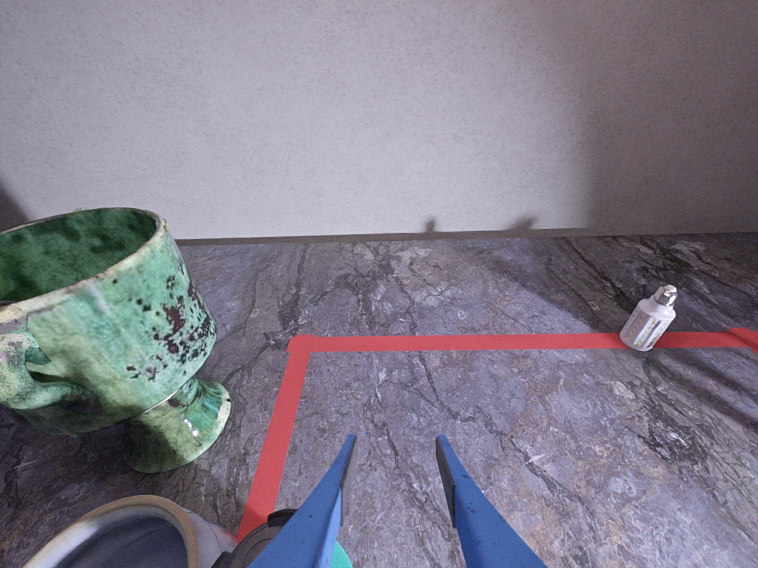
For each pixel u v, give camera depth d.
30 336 0.236
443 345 0.581
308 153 0.803
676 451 0.428
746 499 0.383
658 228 0.948
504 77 0.708
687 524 0.365
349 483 0.119
